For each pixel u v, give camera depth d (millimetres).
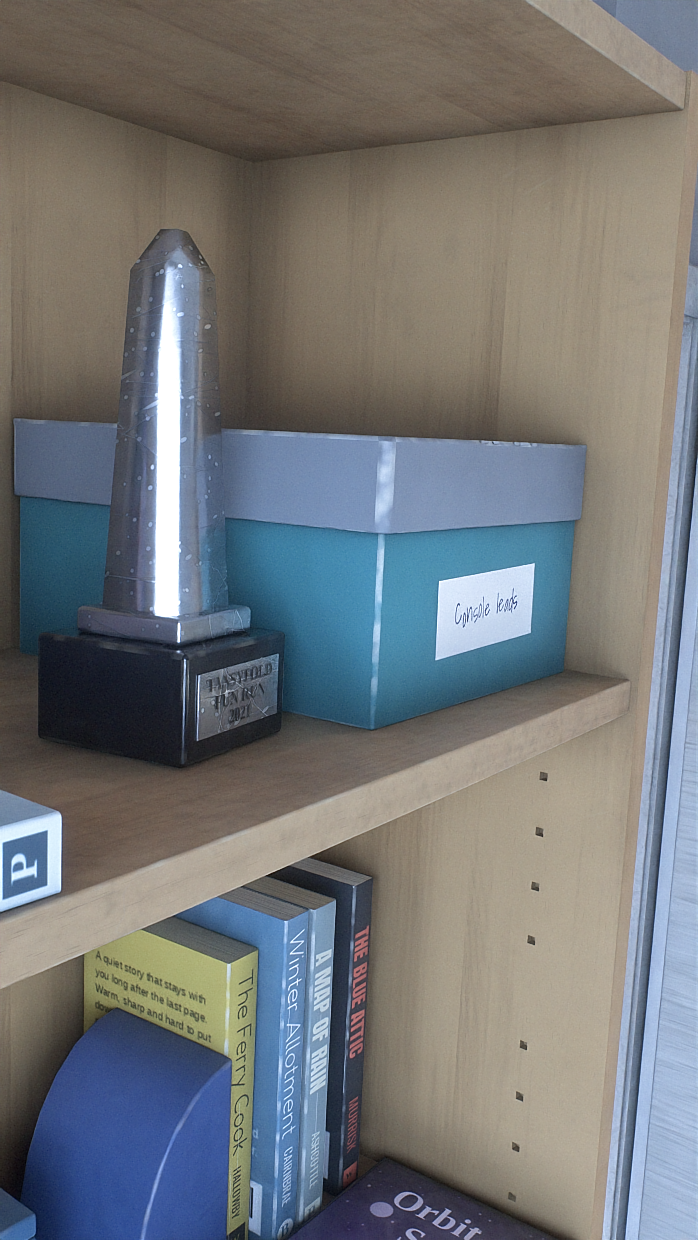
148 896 327
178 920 672
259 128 644
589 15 481
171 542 428
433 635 515
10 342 601
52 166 607
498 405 647
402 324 677
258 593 513
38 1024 677
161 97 593
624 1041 1569
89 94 593
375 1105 748
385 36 486
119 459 436
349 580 484
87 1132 616
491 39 484
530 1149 684
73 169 618
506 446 539
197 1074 615
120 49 519
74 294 630
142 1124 603
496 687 569
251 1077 649
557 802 651
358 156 683
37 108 595
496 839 676
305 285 714
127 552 437
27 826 292
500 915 680
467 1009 700
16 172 590
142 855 333
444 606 518
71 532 579
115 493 438
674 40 1272
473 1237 662
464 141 642
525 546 574
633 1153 1583
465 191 645
